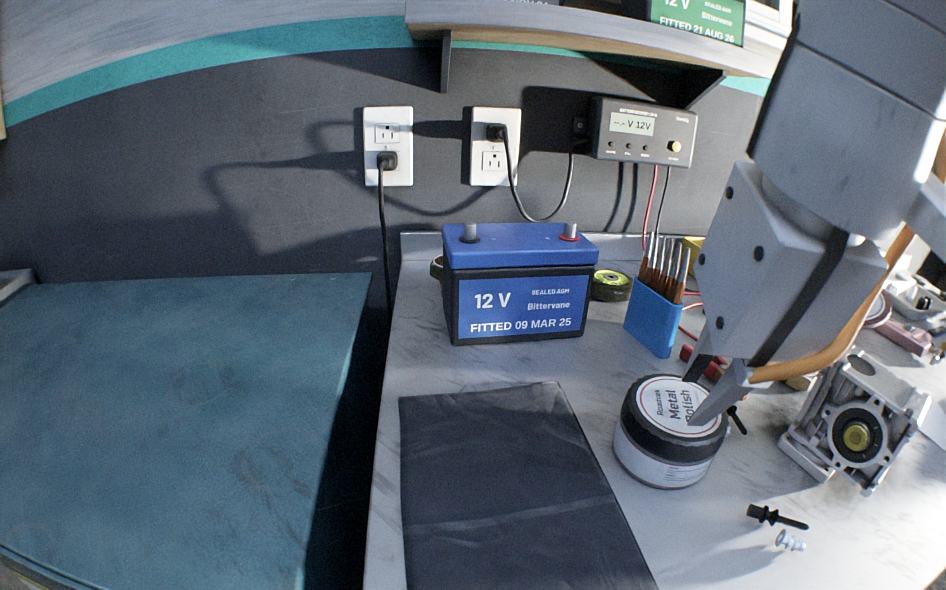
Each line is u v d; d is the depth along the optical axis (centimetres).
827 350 15.6
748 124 59.2
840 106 9.3
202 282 53.2
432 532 23.8
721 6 38.6
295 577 19.7
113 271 57.9
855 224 10.8
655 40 38.8
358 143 55.4
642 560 21.9
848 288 13.3
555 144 58.6
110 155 49.0
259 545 21.2
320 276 56.2
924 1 5.4
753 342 16.6
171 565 18.2
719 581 19.9
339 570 29.8
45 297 46.0
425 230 62.6
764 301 14.8
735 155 61.7
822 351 15.7
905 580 15.5
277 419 31.5
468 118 55.7
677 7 38.9
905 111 7.8
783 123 11.8
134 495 21.9
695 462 25.5
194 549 19.7
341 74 50.6
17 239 50.6
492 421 33.3
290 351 40.1
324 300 50.0
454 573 21.3
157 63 44.5
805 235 13.0
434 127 55.7
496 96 54.6
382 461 29.2
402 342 43.5
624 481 28.1
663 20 39.8
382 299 67.1
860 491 21.9
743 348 17.0
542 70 53.4
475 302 41.0
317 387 35.6
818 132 10.4
